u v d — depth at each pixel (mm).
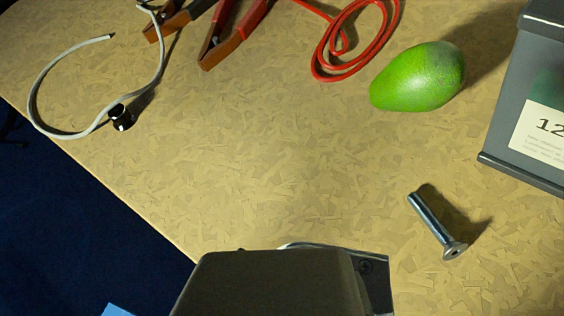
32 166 1697
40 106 592
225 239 438
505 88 336
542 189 392
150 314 1305
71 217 1539
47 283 1431
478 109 449
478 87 461
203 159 492
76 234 1500
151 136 524
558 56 285
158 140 519
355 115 477
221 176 476
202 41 586
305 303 71
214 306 72
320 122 482
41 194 1619
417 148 442
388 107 446
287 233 427
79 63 618
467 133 438
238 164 478
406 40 513
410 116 462
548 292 355
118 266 1406
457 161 426
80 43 631
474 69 473
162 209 471
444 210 405
